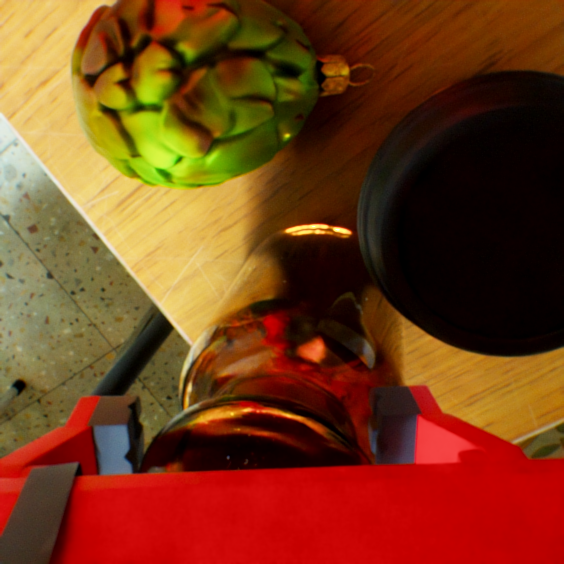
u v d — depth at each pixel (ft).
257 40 0.591
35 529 0.303
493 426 0.892
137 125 0.588
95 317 3.857
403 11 0.712
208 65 0.576
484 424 0.894
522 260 0.446
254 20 0.593
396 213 0.447
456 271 0.460
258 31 0.593
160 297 0.912
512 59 0.710
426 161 0.430
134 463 0.496
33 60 0.812
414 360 0.876
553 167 0.420
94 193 0.868
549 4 0.683
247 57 0.591
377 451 0.504
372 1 0.714
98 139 0.617
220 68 0.577
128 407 0.499
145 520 0.325
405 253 0.463
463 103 0.425
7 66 0.822
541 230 0.436
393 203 0.445
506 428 0.890
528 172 0.425
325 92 0.712
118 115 0.596
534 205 0.432
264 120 0.610
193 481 0.356
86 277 3.760
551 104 0.403
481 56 0.714
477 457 0.413
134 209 0.866
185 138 0.588
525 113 0.406
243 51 0.590
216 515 0.327
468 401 0.884
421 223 0.453
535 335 0.458
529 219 0.436
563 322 0.454
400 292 0.468
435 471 0.360
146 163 0.624
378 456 0.501
